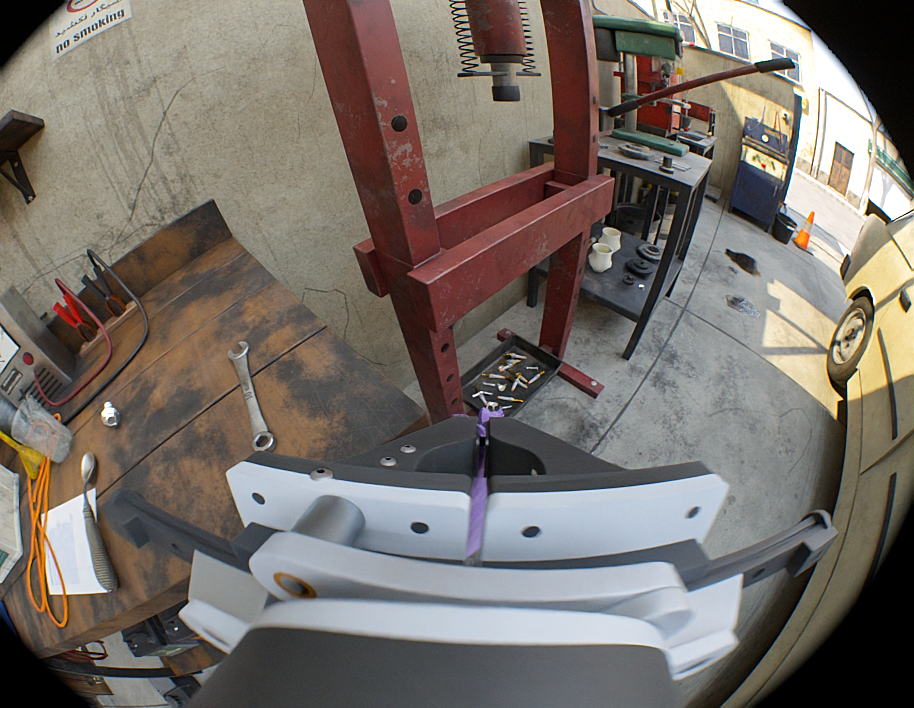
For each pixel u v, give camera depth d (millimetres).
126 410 265
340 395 244
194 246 483
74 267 343
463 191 893
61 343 333
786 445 705
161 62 240
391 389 241
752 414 859
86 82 158
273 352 288
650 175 659
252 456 57
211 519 179
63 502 178
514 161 950
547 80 799
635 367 1147
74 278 351
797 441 688
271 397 252
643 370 1129
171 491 196
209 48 279
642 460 893
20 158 139
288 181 568
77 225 312
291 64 400
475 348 1345
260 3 255
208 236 492
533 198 671
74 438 244
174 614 430
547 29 367
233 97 383
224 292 383
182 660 395
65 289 285
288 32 341
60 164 222
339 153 599
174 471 209
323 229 690
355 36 193
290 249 664
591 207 592
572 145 570
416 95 606
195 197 460
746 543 543
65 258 320
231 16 248
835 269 1262
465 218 571
